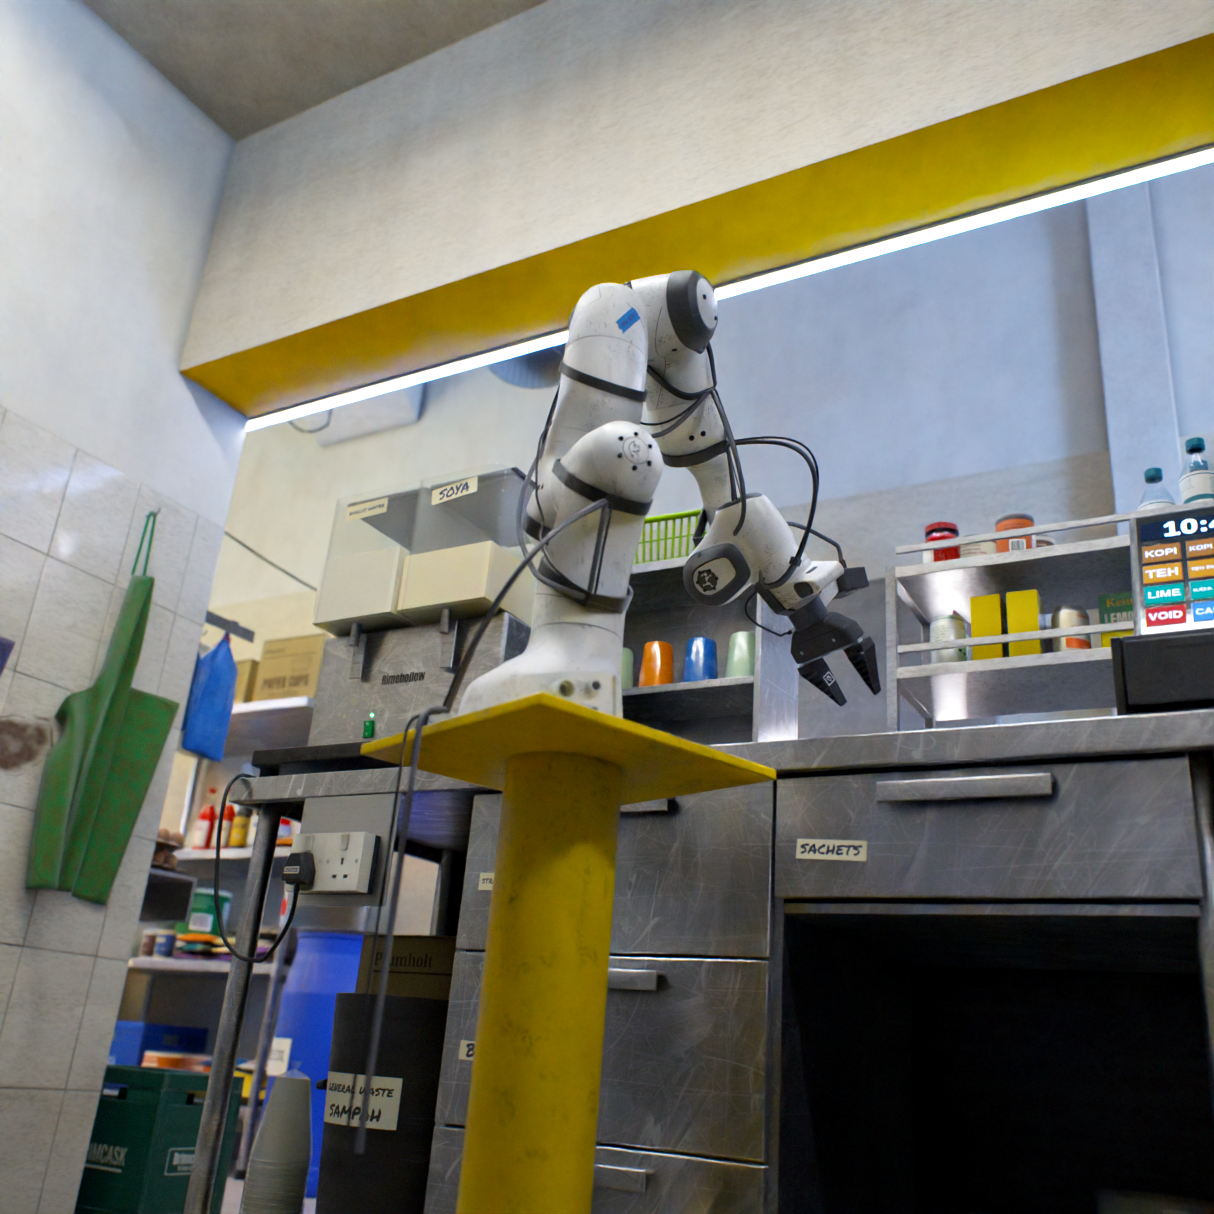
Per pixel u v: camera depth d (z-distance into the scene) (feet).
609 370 4.667
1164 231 12.938
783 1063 4.469
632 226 8.321
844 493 13.805
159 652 10.057
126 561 9.868
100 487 9.729
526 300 9.228
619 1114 4.633
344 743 6.048
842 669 12.603
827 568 5.368
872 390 14.130
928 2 7.616
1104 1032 6.013
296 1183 5.855
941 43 7.433
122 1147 9.353
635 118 8.678
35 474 9.208
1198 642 4.165
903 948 5.466
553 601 4.312
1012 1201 5.948
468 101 9.850
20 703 8.865
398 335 9.819
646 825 5.045
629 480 4.281
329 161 10.619
